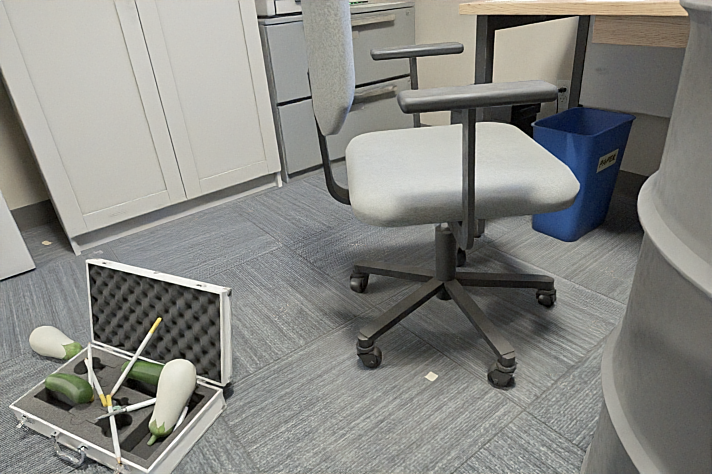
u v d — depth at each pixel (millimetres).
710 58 427
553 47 1882
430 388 1069
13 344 1319
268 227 1853
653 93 1549
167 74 1733
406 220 883
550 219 1594
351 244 1684
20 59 1450
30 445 1005
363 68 2265
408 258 1571
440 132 1204
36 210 2013
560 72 1896
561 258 1500
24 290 1573
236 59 1881
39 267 1707
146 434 988
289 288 1468
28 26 1440
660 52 1490
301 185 2217
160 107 1756
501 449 917
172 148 1835
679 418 503
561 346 1153
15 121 1865
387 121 2471
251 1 1832
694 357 472
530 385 1053
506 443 928
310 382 1113
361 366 1147
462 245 890
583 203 1504
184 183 1911
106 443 929
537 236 1634
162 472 902
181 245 1775
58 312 1444
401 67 2407
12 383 1179
